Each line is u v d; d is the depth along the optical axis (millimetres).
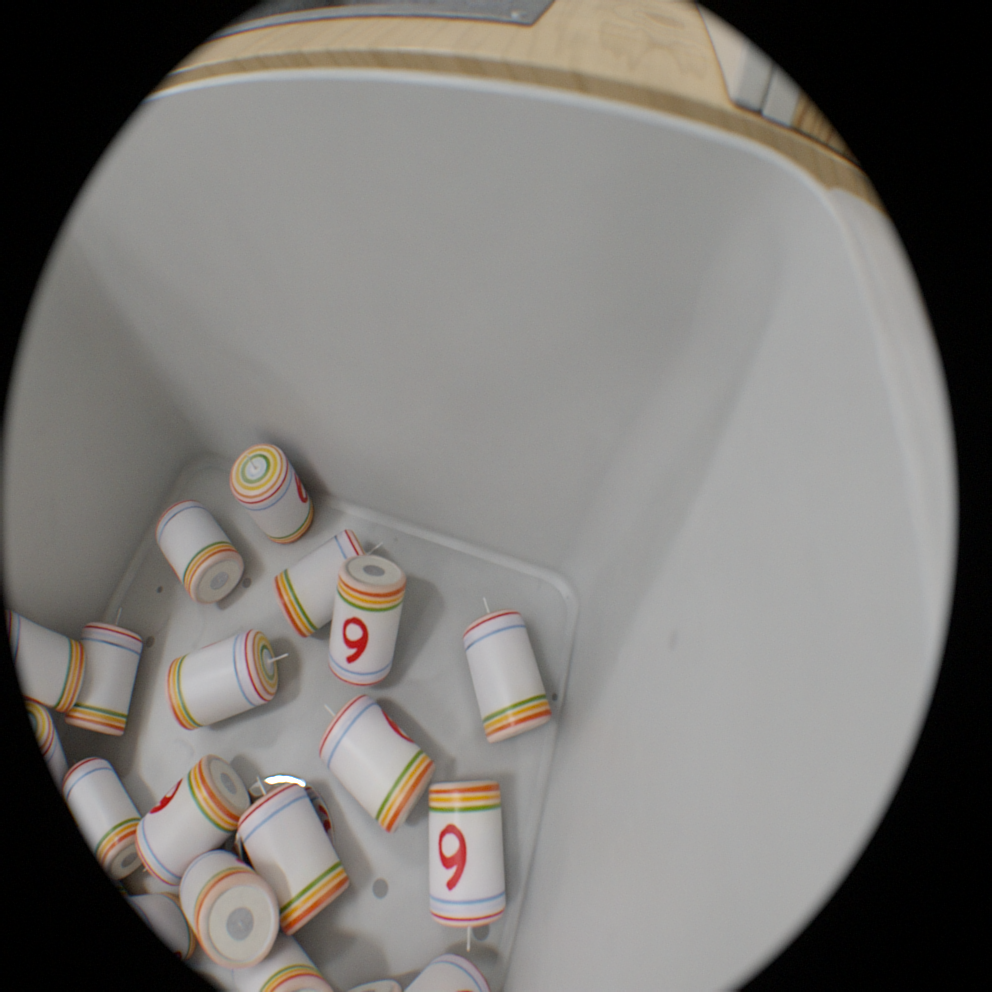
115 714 307
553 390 237
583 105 137
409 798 273
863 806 63
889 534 76
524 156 156
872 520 82
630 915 137
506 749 332
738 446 156
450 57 162
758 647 114
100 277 281
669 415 218
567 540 345
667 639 178
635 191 152
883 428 84
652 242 164
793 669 97
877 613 75
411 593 386
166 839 254
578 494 297
